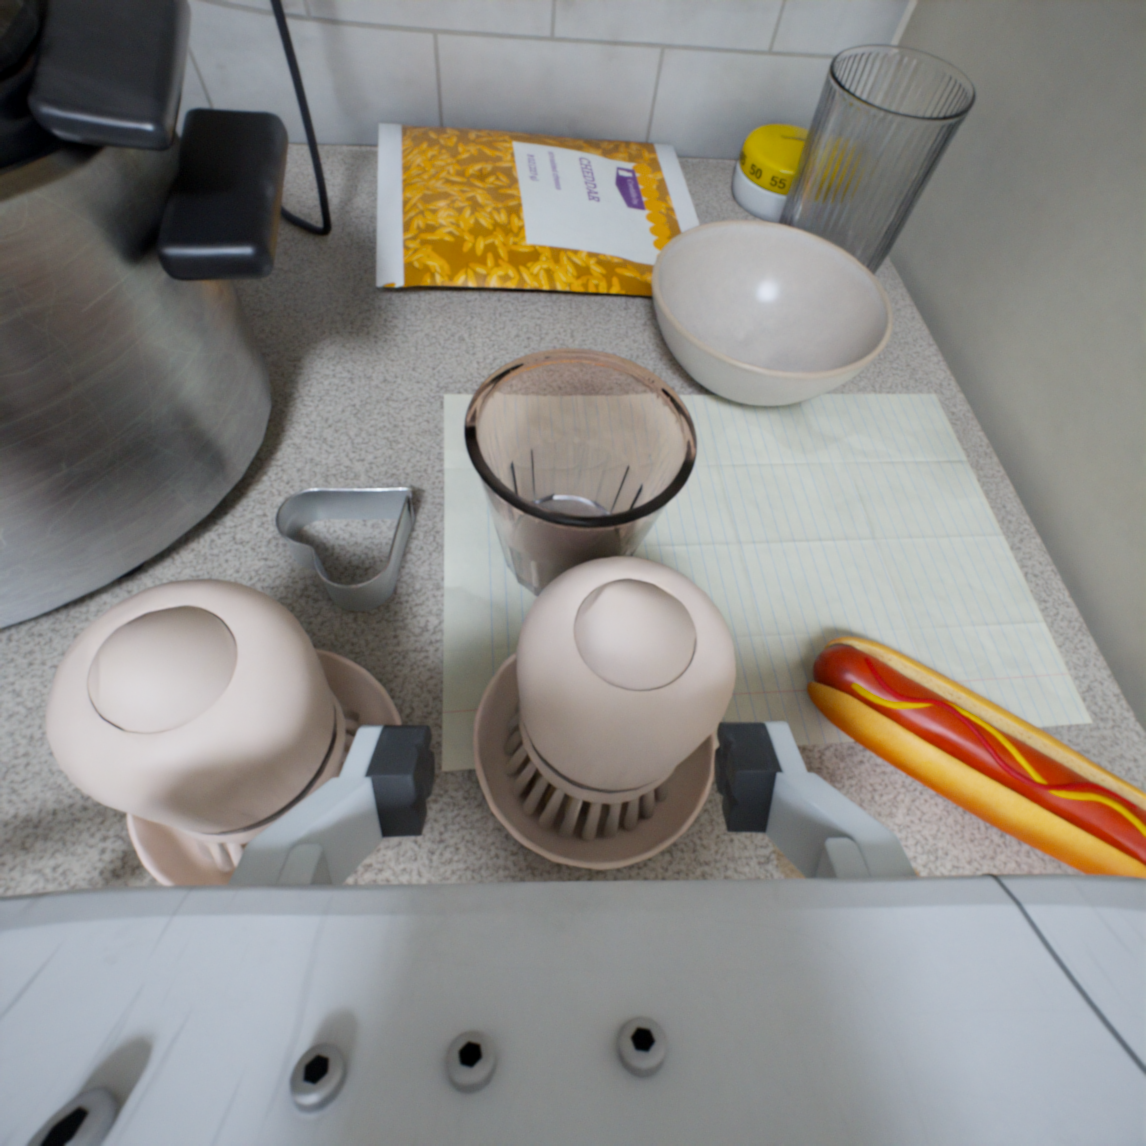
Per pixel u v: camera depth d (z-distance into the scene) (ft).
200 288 0.866
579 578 0.660
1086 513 1.194
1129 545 1.118
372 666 0.995
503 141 1.579
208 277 0.768
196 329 0.874
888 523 1.228
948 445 1.344
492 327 1.387
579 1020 0.297
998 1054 0.289
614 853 0.863
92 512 0.858
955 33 1.467
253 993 0.306
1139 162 1.099
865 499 1.252
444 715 0.967
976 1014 0.301
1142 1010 0.309
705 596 0.675
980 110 1.395
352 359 1.301
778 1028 0.294
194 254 0.744
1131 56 1.132
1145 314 1.079
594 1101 0.271
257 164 0.825
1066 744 1.044
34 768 0.880
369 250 1.468
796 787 0.449
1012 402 1.348
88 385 0.759
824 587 1.144
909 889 0.354
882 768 0.996
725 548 1.164
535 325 1.403
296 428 1.203
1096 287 1.155
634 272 1.467
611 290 1.438
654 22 1.518
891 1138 0.265
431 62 1.532
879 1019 0.298
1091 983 0.315
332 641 1.009
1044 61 1.263
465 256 1.381
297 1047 0.287
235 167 0.817
